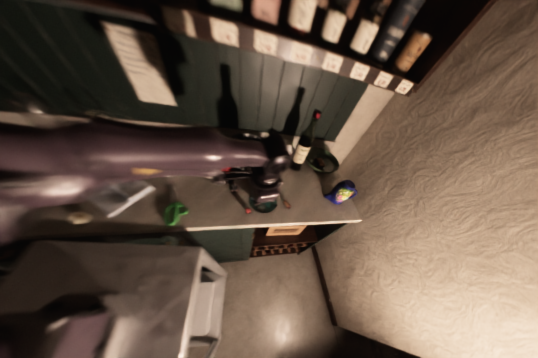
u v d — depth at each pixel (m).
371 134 0.820
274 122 0.728
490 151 0.416
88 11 0.350
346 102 0.680
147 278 0.403
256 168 0.246
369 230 0.878
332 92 0.633
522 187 0.367
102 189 0.510
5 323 0.193
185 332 0.365
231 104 0.624
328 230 0.980
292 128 0.772
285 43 0.318
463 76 0.454
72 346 0.231
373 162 0.822
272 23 0.317
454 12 0.341
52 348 0.204
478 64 0.421
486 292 0.437
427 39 0.365
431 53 0.394
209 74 0.519
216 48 0.460
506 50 0.370
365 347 0.054
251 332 1.129
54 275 0.357
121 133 0.099
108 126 0.095
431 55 0.395
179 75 0.506
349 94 0.649
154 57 0.452
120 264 0.404
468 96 0.449
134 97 0.540
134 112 0.585
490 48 0.395
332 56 0.348
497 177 0.407
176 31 0.276
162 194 0.561
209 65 0.496
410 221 0.652
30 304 0.320
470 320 0.473
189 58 0.471
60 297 0.309
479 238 0.449
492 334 0.426
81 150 0.089
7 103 0.475
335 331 1.254
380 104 0.719
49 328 0.202
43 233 0.409
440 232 0.547
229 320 1.137
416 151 0.610
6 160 0.072
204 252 0.517
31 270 0.350
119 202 0.497
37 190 0.084
